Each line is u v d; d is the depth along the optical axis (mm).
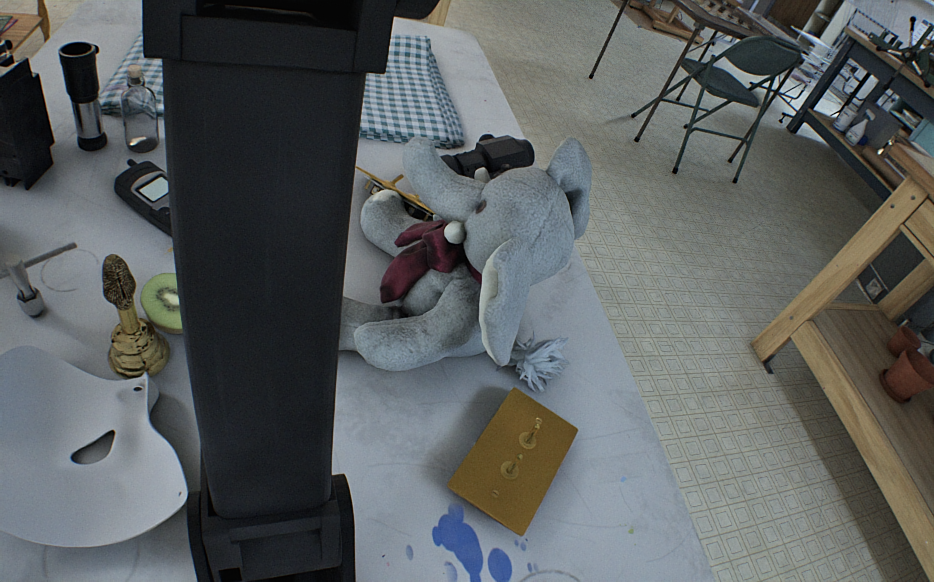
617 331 1701
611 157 2518
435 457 433
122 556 307
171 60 112
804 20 6271
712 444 1496
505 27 3373
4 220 445
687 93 3621
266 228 144
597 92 3051
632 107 3064
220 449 183
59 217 470
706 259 2166
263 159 133
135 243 480
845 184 3524
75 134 553
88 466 334
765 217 2643
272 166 135
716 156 2978
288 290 158
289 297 159
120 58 681
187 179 128
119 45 703
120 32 729
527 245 385
